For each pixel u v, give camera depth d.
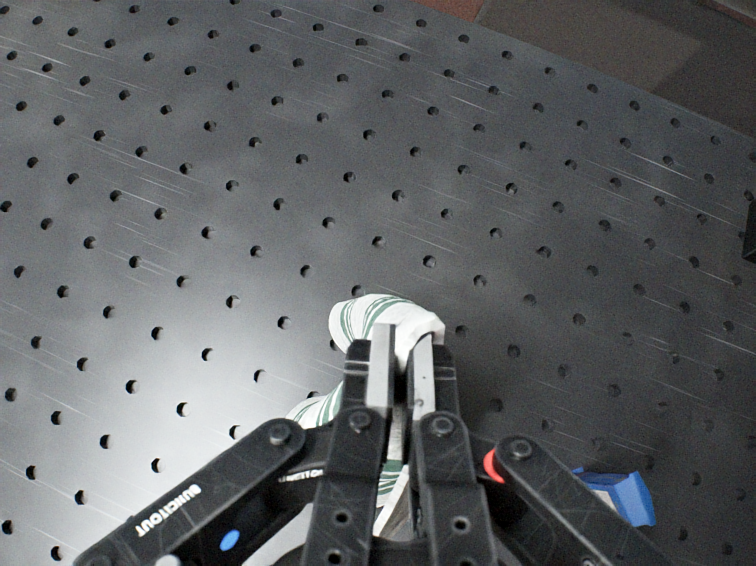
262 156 0.574
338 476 0.122
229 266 0.538
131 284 0.526
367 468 0.130
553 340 0.541
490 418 0.515
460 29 0.639
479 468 0.138
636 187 0.597
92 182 0.553
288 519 0.142
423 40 0.631
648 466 0.521
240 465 0.127
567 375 0.540
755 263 0.579
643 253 0.575
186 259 0.537
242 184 0.564
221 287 0.532
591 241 0.574
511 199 0.581
